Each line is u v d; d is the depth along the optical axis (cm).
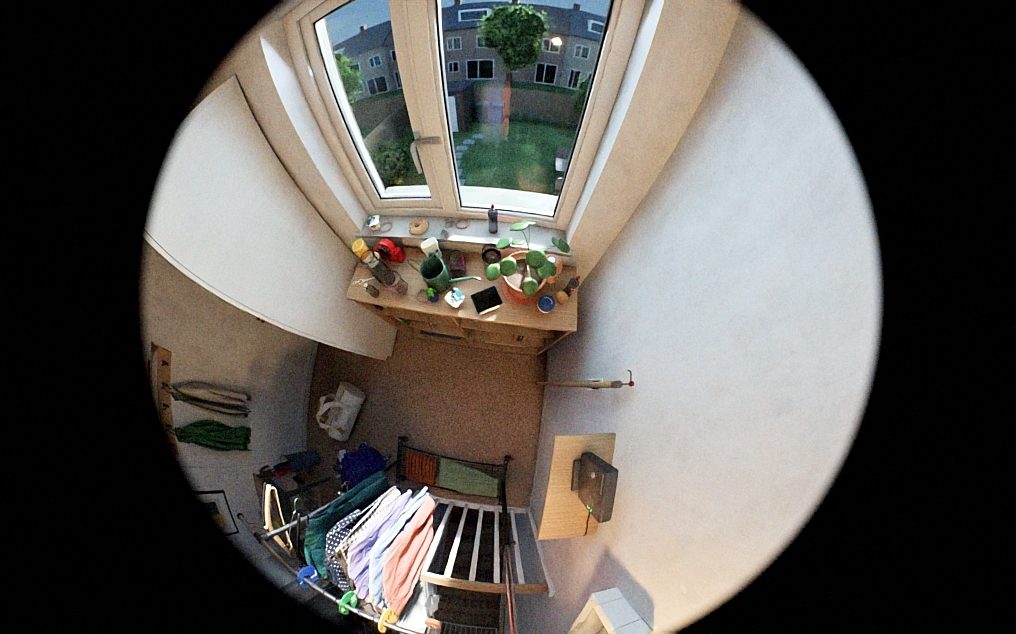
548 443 123.0
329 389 146.8
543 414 150.8
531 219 88.8
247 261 36.1
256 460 47.9
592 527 39.1
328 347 162.3
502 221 91.6
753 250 19.0
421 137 55.1
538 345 140.1
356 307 115.4
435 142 55.8
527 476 134.9
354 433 134.8
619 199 58.8
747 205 18.9
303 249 66.5
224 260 24.9
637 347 54.1
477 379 165.0
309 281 73.4
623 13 12.5
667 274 44.3
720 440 18.6
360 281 88.6
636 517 27.8
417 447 138.5
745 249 20.8
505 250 95.1
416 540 42.3
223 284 25.4
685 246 37.6
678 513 18.0
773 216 13.7
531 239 88.4
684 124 29.4
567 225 88.6
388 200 83.6
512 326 114.5
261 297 45.0
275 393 96.3
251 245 36.9
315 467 109.5
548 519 41.3
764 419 11.7
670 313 41.9
